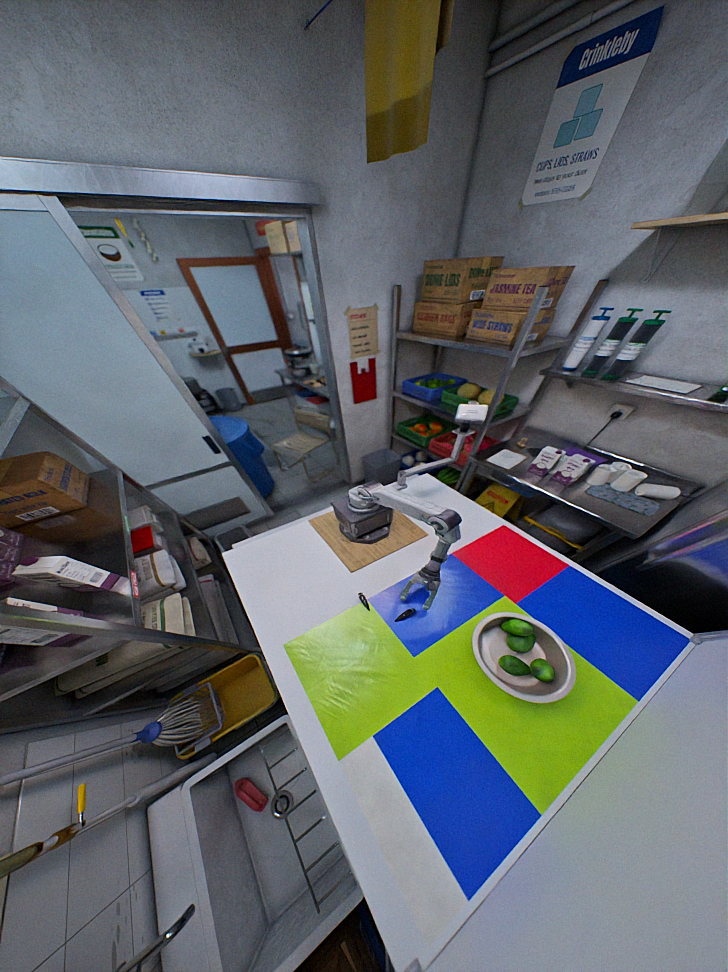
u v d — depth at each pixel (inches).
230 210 38.49
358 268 52.13
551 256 48.05
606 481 53.07
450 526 25.65
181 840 33.36
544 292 38.41
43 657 25.92
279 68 32.30
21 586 32.16
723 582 31.93
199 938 28.37
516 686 28.26
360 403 77.60
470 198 52.26
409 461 100.38
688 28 29.26
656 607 40.41
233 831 38.37
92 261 34.61
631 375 46.42
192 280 118.34
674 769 19.45
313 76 33.90
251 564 42.10
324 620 34.91
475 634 30.16
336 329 58.56
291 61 32.37
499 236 52.14
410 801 22.78
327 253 47.91
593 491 52.80
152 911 29.70
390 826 21.81
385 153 30.33
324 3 30.76
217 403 152.48
